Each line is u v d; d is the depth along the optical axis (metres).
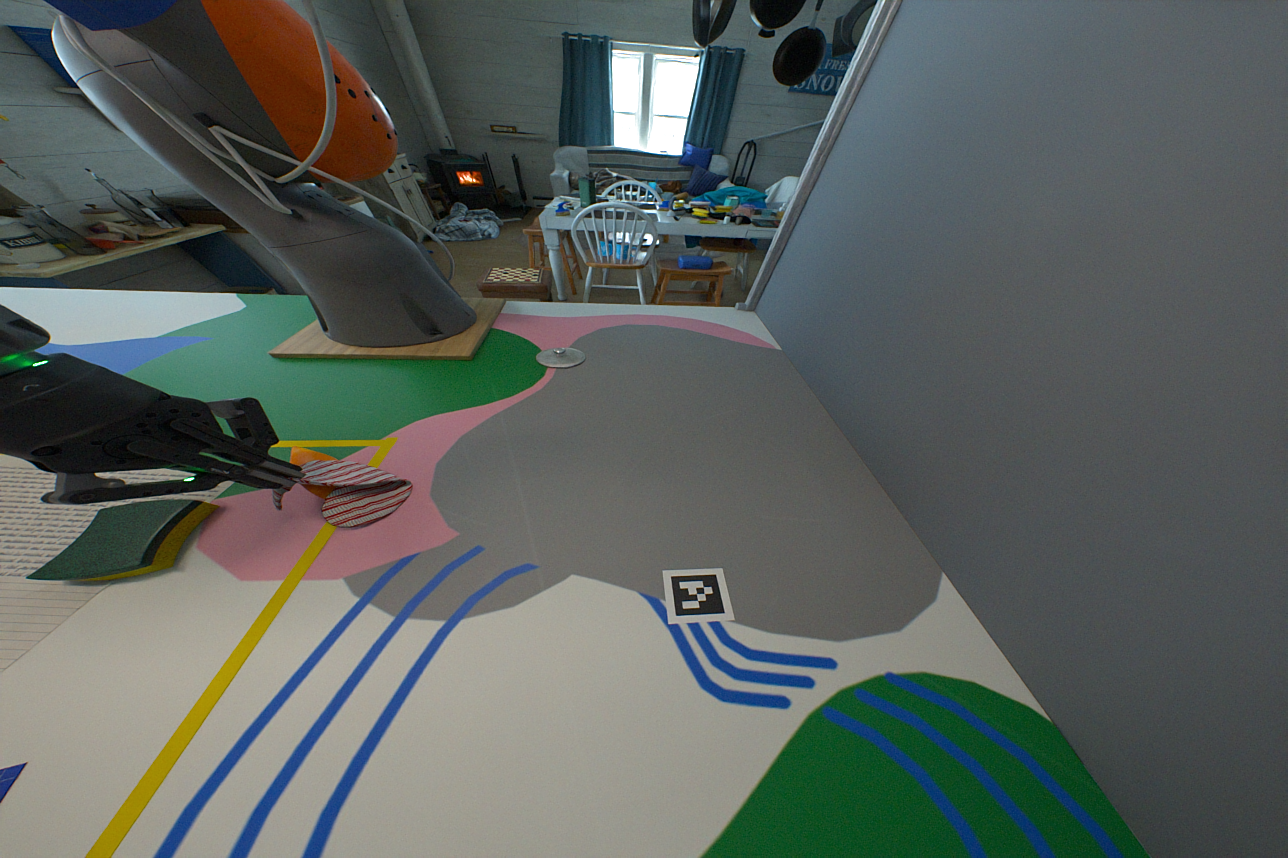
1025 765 0.235
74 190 1.582
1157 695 0.204
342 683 0.248
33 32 1.416
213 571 0.301
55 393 0.182
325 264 0.458
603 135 4.392
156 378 0.495
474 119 4.238
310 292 0.507
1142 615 0.210
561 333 0.665
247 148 0.348
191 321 0.622
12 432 0.176
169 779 0.209
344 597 0.291
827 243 0.522
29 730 0.221
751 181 4.968
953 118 0.328
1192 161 0.192
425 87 3.642
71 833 0.192
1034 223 0.265
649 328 0.701
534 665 0.262
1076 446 0.240
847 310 0.477
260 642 0.264
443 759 0.222
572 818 0.206
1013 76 0.279
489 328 0.654
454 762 0.221
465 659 0.263
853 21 1.524
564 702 0.247
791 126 4.399
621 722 0.240
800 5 1.482
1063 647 0.247
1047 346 0.257
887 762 0.232
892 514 0.386
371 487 0.358
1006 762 0.236
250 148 0.349
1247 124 0.176
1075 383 0.241
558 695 0.249
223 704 0.236
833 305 0.508
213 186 0.380
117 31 0.278
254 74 0.291
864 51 0.422
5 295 0.656
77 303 0.648
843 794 0.220
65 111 1.552
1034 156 0.265
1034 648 0.264
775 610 0.302
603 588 0.308
